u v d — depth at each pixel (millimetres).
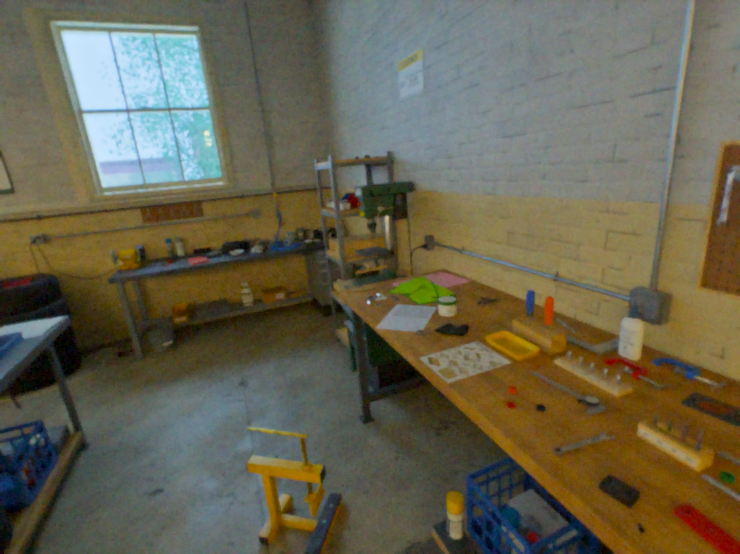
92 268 3881
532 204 1702
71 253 3784
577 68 1386
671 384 1107
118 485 2102
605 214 1388
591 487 794
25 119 3419
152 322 3997
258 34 3942
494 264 2022
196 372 3277
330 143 4314
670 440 854
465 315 1724
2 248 3573
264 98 4104
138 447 2395
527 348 1374
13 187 3499
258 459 1712
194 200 4084
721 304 1105
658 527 700
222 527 1792
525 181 1716
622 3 1206
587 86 1363
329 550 1639
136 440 2463
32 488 1938
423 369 1338
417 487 1918
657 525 704
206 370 3296
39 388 3208
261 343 3735
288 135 4284
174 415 2694
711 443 881
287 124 4253
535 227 1710
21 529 1711
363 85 3178
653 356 1260
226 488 2016
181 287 4241
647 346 1331
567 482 811
